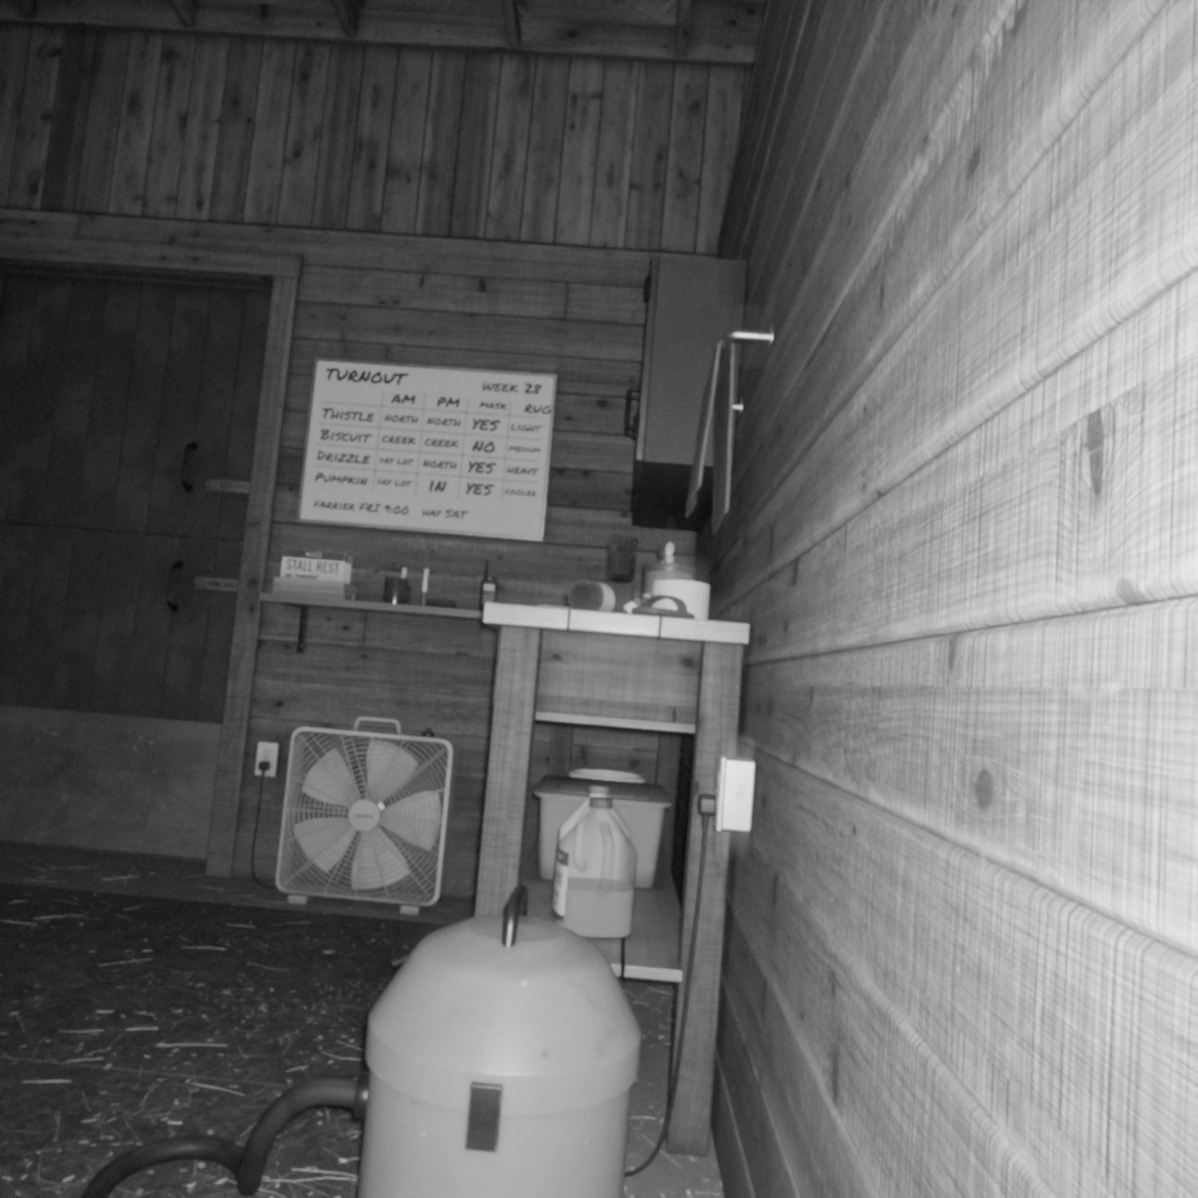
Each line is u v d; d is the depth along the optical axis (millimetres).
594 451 3438
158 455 3583
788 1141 1036
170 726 3492
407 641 3400
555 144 3543
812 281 1332
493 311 3495
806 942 1030
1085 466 473
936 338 738
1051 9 564
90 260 3537
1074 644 469
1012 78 620
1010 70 625
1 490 3590
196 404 3596
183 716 3495
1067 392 501
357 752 3371
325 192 3555
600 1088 1102
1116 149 469
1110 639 435
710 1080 1626
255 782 3373
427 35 3554
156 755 3484
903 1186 656
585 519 3419
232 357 3607
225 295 3629
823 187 1308
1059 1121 446
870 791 821
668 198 3511
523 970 1128
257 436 3461
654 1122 1731
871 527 891
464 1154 1058
